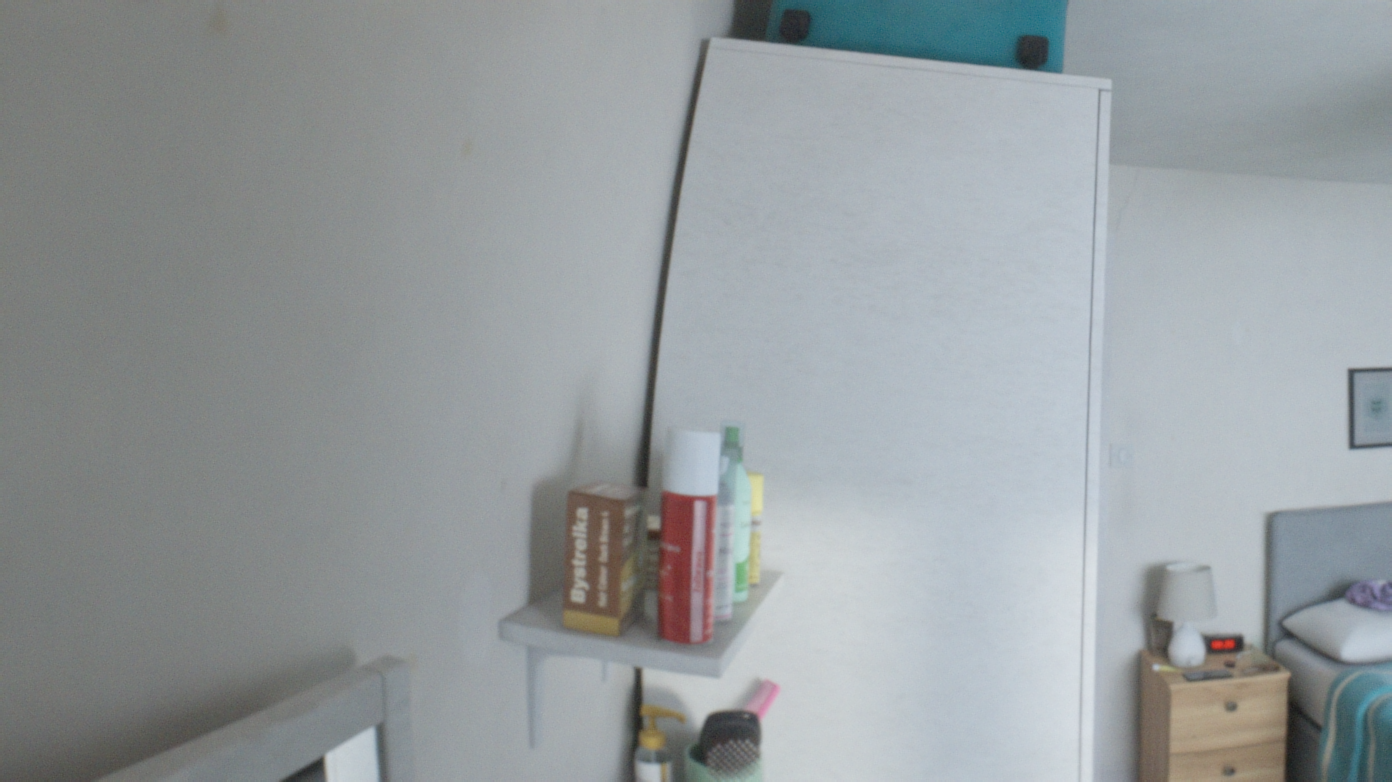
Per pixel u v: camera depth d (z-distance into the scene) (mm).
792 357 946
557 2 629
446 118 467
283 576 262
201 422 227
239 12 264
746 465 885
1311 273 3160
